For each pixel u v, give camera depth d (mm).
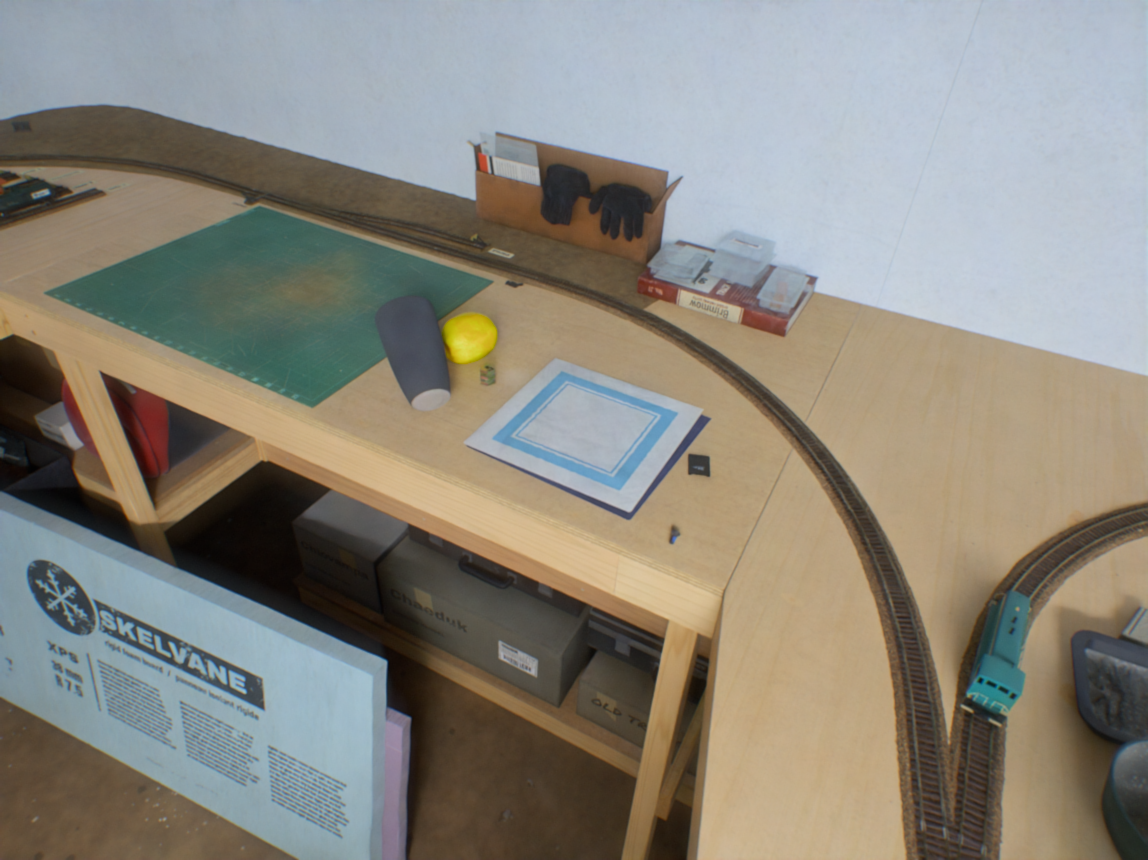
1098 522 948
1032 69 1092
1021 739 722
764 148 1316
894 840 644
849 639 800
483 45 1461
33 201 1476
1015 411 1137
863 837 644
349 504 1977
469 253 1448
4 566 1584
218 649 1397
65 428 1681
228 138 1883
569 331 1258
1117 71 1052
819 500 965
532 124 1499
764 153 1321
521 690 1804
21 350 1754
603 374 1163
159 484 1646
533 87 1457
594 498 946
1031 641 811
